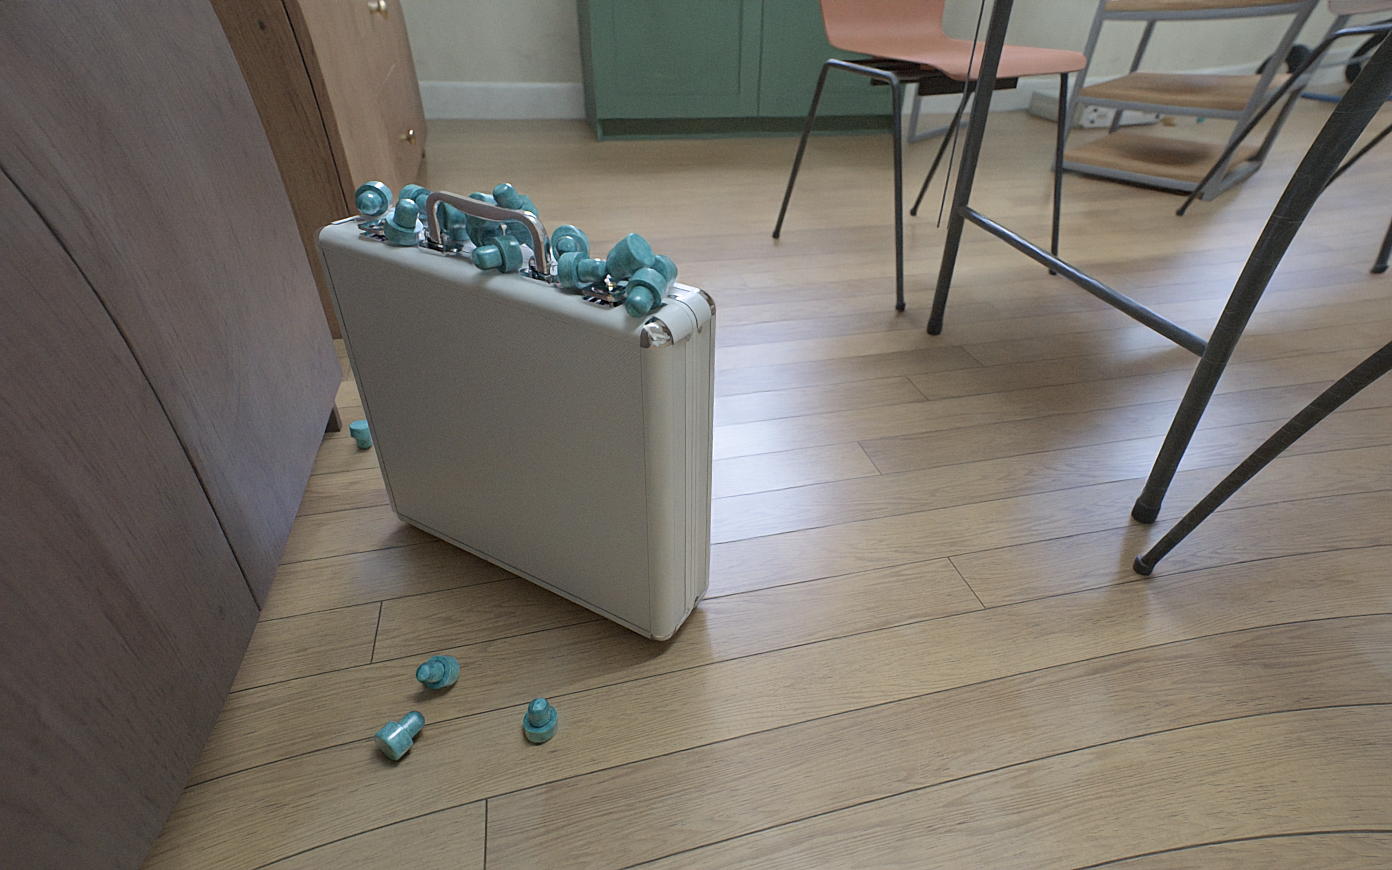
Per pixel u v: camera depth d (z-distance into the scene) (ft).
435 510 2.775
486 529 2.664
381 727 2.248
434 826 2.014
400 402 2.543
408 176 5.832
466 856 1.953
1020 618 2.696
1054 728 2.325
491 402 2.295
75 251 1.673
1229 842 2.095
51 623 1.480
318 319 3.165
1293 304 5.211
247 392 2.338
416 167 6.360
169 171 2.098
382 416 2.642
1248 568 2.975
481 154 7.901
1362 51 11.897
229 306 2.298
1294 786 2.247
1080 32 10.902
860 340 4.556
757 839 2.005
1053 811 2.109
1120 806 2.136
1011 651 2.568
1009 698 2.408
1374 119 9.983
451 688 2.365
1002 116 10.764
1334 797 2.241
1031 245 3.671
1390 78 2.272
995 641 2.602
